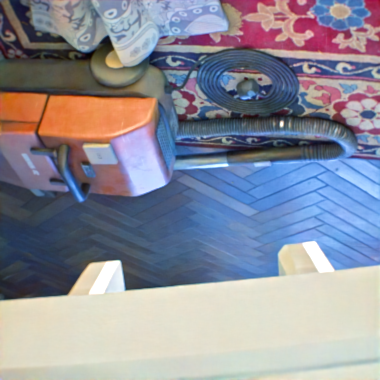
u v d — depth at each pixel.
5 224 2.356
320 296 0.095
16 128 1.319
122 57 1.250
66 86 1.349
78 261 2.553
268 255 2.217
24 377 0.083
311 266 0.144
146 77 1.338
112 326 0.093
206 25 1.253
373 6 1.171
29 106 1.342
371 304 0.091
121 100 1.316
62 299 0.103
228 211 1.986
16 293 3.063
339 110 1.462
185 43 1.352
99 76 1.320
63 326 0.094
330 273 0.102
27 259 2.633
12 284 2.955
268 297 0.097
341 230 1.976
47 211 2.197
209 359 0.083
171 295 0.101
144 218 2.122
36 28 1.336
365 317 0.087
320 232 2.009
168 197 1.970
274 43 1.308
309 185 1.779
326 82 1.385
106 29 1.206
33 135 1.314
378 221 1.890
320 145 1.573
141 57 1.266
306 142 1.593
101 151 1.307
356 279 0.099
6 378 0.083
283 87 1.425
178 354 0.084
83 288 0.146
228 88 1.460
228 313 0.093
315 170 1.709
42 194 1.966
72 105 1.327
